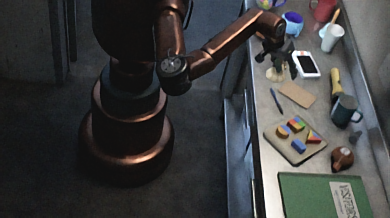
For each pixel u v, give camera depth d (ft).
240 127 8.946
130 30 6.106
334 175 5.518
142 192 8.480
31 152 8.693
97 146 8.184
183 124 9.655
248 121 6.409
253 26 5.123
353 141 5.945
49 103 9.508
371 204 5.397
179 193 8.577
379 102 6.040
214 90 10.420
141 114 7.639
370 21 6.539
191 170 8.943
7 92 9.538
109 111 7.583
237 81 9.719
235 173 8.236
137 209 8.244
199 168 9.000
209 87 10.458
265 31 5.039
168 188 8.612
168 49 4.935
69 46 10.022
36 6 8.407
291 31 7.163
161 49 5.012
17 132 8.938
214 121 9.829
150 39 6.263
